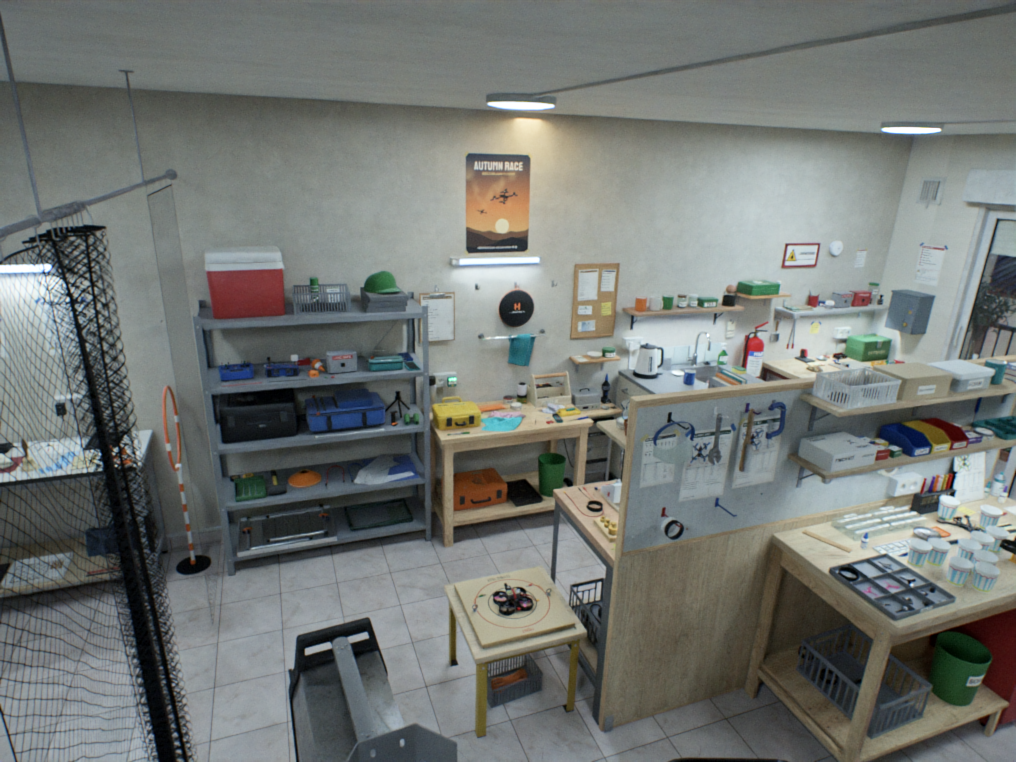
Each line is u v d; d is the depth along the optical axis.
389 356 3.828
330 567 3.867
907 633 2.324
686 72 1.909
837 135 4.760
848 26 1.204
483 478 4.327
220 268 3.281
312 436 3.706
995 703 2.789
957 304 4.823
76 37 1.653
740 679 3.040
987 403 3.018
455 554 4.034
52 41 1.735
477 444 3.939
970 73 1.733
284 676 3.060
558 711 2.920
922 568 2.576
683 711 2.943
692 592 2.725
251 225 3.577
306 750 1.885
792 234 4.911
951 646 2.871
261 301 3.412
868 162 4.942
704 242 4.656
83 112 3.152
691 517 2.580
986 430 2.882
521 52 1.644
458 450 3.906
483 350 4.320
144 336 3.570
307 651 3.216
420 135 3.735
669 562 2.618
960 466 3.053
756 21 1.189
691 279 4.721
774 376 5.171
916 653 2.984
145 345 3.586
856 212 5.061
